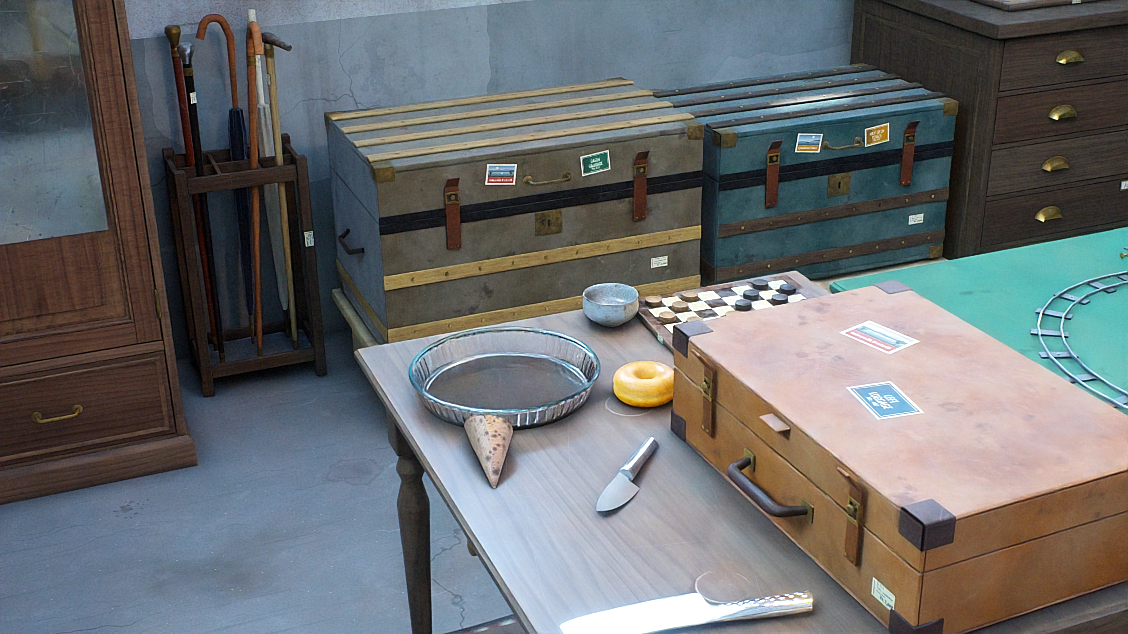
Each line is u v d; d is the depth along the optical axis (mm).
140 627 2798
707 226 3696
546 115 3573
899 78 4004
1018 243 3979
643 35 4070
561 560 1662
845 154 3706
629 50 4072
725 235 3654
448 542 3059
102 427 3261
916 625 1483
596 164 3410
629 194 3476
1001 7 3797
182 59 3340
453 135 3427
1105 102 3900
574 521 1739
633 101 3681
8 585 2935
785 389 1707
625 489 1791
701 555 1668
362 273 3521
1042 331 2260
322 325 3746
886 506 1488
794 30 4256
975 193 3873
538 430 1951
